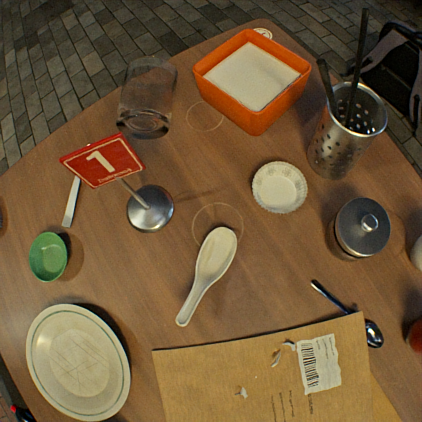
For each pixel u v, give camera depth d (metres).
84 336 0.376
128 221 0.423
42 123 1.403
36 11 1.791
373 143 0.432
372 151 0.429
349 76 1.352
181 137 0.454
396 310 0.361
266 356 0.352
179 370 0.358
